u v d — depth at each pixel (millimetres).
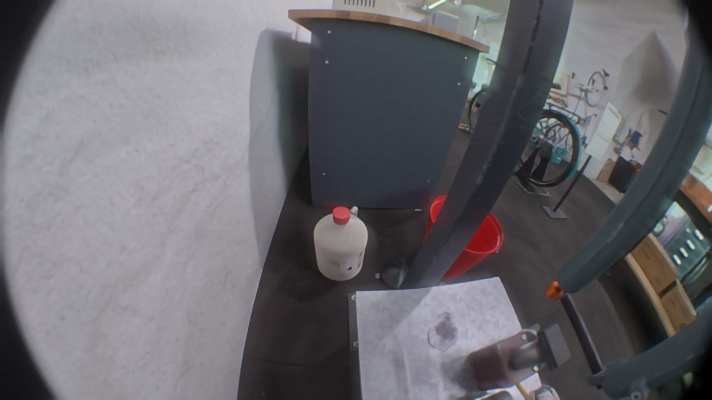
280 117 798
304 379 396
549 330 153
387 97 646
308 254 744
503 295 367
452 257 308
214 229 364
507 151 179
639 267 507
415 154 808
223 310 364
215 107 325
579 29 1371
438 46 526
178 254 236
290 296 597
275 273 654
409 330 306
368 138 748
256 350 431
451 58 553
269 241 741
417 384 228
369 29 487
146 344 121
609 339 382
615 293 589
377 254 789
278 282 629
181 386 147
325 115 673
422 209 1026
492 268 776
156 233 189
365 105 661
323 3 904
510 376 170
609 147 2079
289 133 995
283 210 912
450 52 538
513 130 163
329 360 454
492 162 188
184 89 220
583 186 1970
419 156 816
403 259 653
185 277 250
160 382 112
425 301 355
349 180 871
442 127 732
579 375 315
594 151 822
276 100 707
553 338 143
